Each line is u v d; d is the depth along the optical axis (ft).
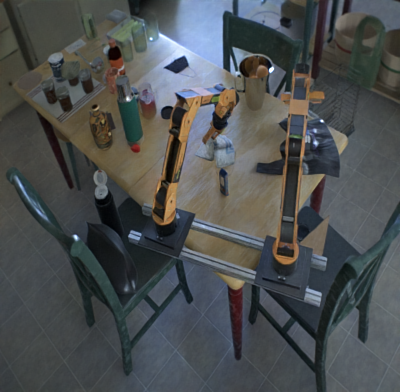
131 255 6.520
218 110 5.344
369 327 7.020
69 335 7.512
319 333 5.418
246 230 5.335
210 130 5.633
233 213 5.519
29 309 7.913
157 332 7.369
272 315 7.329
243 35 7.047
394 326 6.984
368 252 4.085
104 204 6.137
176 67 7.607
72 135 6.814
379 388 6.440
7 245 8.886
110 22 8.882
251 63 6.572
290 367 6.770
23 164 10.347
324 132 6.176
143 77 7.566
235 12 12.002
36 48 11.785
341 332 7.020
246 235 5.165
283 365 6.801
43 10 11.520
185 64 7.664
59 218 9.181
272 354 6.926
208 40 12.789
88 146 6.613
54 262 8.496
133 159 6.329
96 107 6.144
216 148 6.176
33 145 10.736
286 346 6.980
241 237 5.155
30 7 11.206
